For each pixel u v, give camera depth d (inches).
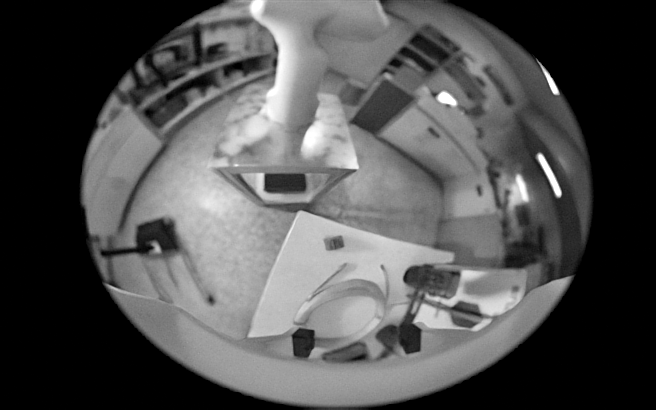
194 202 26.35
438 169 67.53
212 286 21.09
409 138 55.31
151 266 12.59
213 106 34.44
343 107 62.72
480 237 38.12
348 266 9.67
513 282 3.15
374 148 59.79
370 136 61.90
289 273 7.90
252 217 32.57
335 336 6.73
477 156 45.44
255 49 27.87
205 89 24.68
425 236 56.58
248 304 23.21
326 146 13.68
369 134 62.18
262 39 21.43
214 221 27.77
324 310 7.63
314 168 12.82
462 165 55.94
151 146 16.21
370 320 8.42
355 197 47.13
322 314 7.42
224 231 28.24
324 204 41.94
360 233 10.97
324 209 41.44
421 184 66.88
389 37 34.92
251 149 10.44
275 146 11.45
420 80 27.74
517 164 62.25
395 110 44.30
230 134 9.91
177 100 17.64
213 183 30.18
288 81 7.45
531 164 48.44
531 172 48.74
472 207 49.53
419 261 12.76
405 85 32.03
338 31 3.40
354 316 8.16
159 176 21.53
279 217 35.54
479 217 42.72
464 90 53.08
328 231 10.00
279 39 3.41
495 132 68.74
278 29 2.39
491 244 31.79
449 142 47.20
